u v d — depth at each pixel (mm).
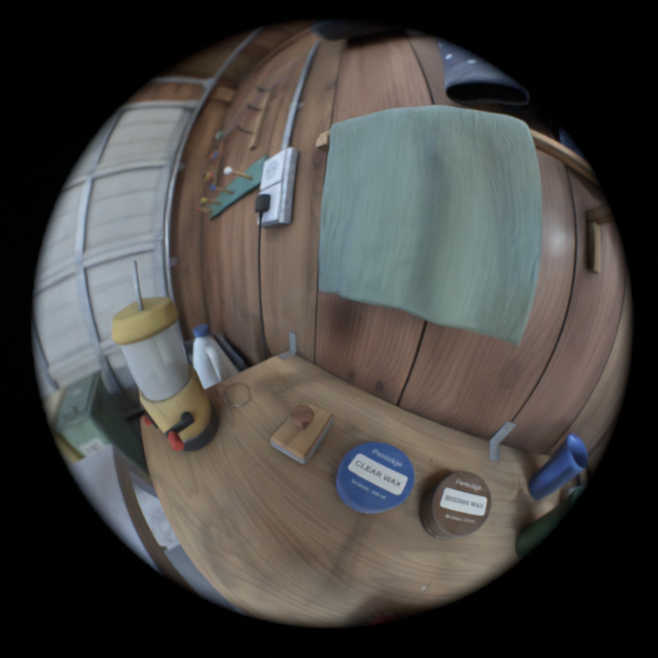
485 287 103
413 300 141
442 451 181
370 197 133
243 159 386
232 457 160
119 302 450
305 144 241
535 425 109
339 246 177
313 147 235
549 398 95
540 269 96
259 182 331
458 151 68
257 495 121
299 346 413
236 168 424
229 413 229
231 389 281
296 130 238
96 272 261
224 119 454
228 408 238
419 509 105
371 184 128
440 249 109
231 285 602
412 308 143
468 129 50
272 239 377
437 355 220
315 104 181
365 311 279
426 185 104
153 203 448
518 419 135
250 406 254
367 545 72
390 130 92
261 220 307
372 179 126
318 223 286
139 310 91
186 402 138
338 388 323
